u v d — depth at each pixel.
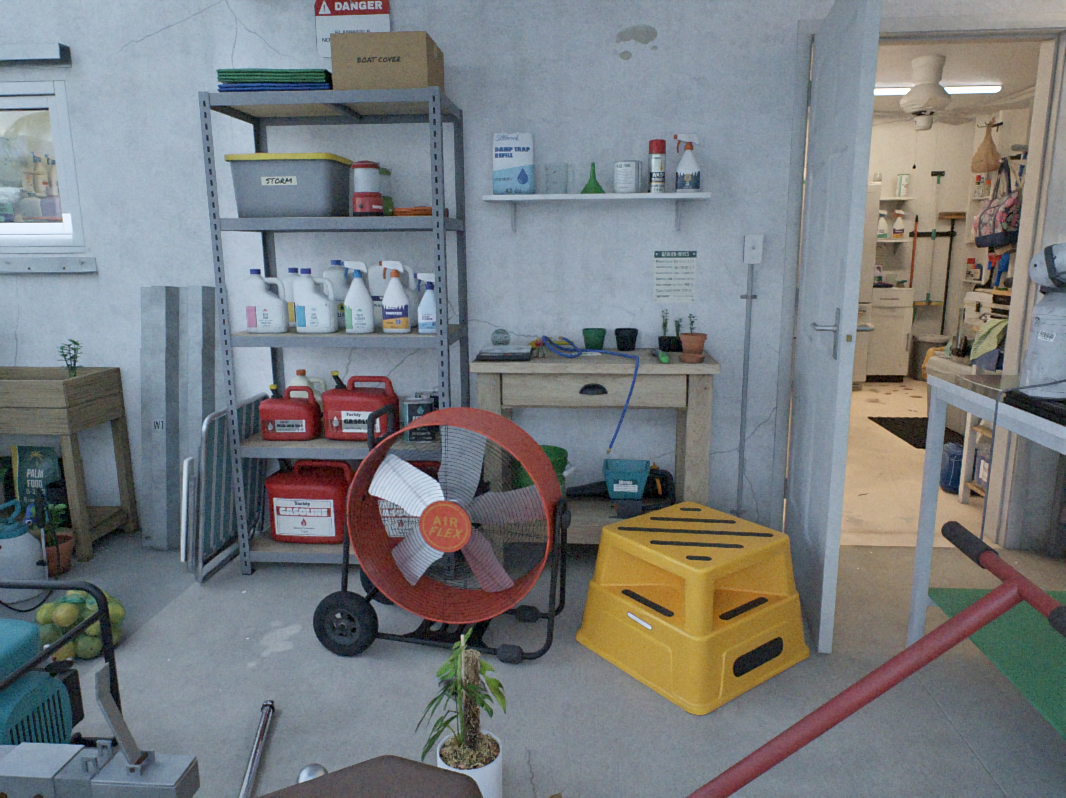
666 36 2.847
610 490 2.872
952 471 3.817
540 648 2.377
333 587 2.817
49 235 3.184
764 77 2.849
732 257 2.989
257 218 2.651
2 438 3.387
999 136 6.267
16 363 3.310
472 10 2.881
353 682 2.197
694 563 2.074
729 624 2.103
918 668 1.035
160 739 1.946
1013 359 3.050
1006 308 5.180
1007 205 5.444
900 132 6.874
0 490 3.329
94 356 3.276
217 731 1.977
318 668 2.272
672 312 3.050
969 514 3.539
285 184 2.689
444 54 2.920
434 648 2.381
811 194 2.805
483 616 2.299
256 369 3.232
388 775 0.470
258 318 2.793
